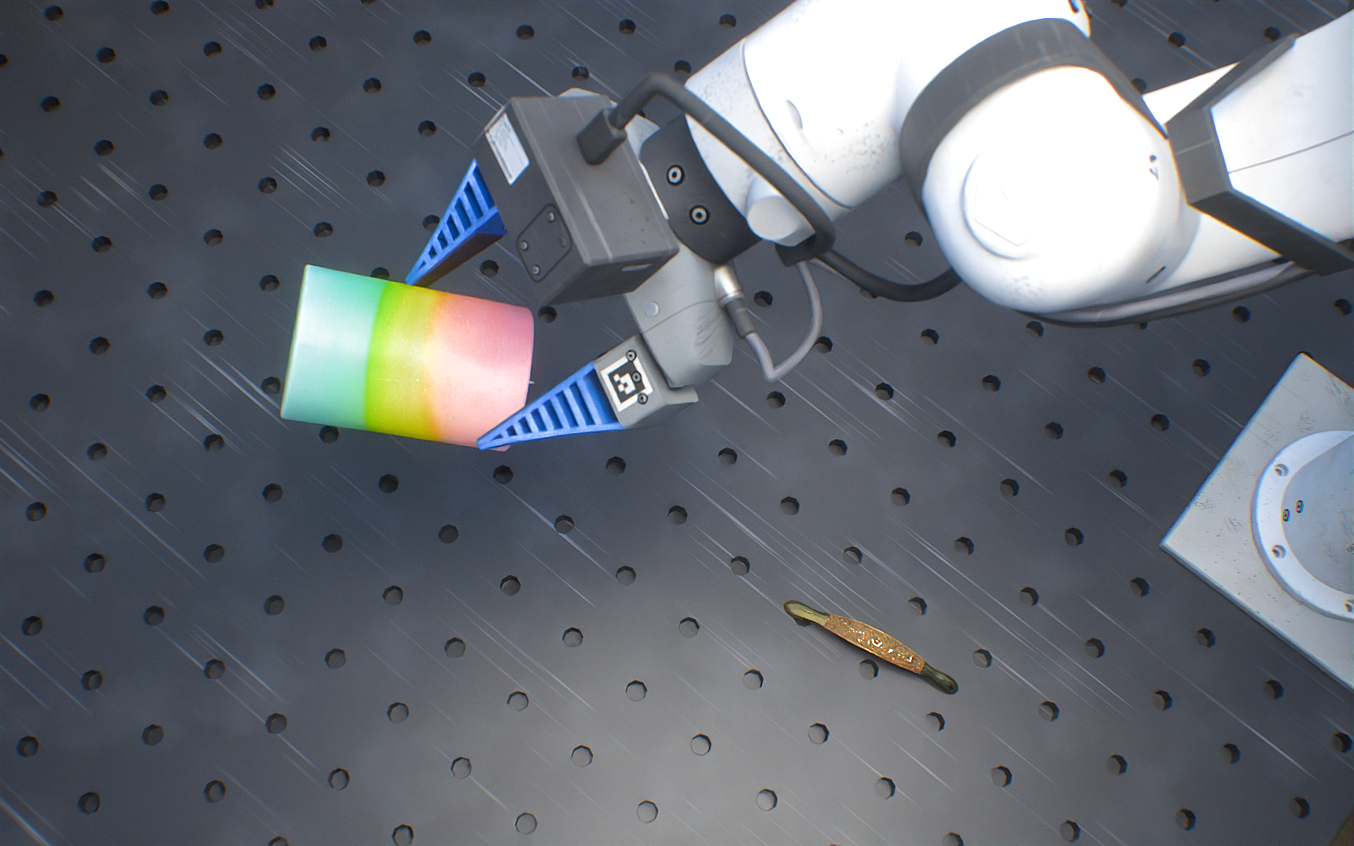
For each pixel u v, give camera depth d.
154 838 0.828
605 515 0.901
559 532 0.909
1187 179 0.470
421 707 0.859
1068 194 0.434
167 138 0.965
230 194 0.955
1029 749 0.871
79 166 0.955
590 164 0.492
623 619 0.882
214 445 0.914
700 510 0.906
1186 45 1.031
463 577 0.885
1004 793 0.862
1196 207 0.474
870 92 0.482
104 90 0.974
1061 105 0.441
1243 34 1.036
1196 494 0.920
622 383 0.563
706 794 0.853
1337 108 0.490
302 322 0.585
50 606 0.866
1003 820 0.857
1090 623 0.897
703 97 0.514
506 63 0.997
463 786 0.846
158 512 0.887
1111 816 0.861
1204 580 0.906
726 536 0.902
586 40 1.006
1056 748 0.872
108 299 0.928
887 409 0.933
